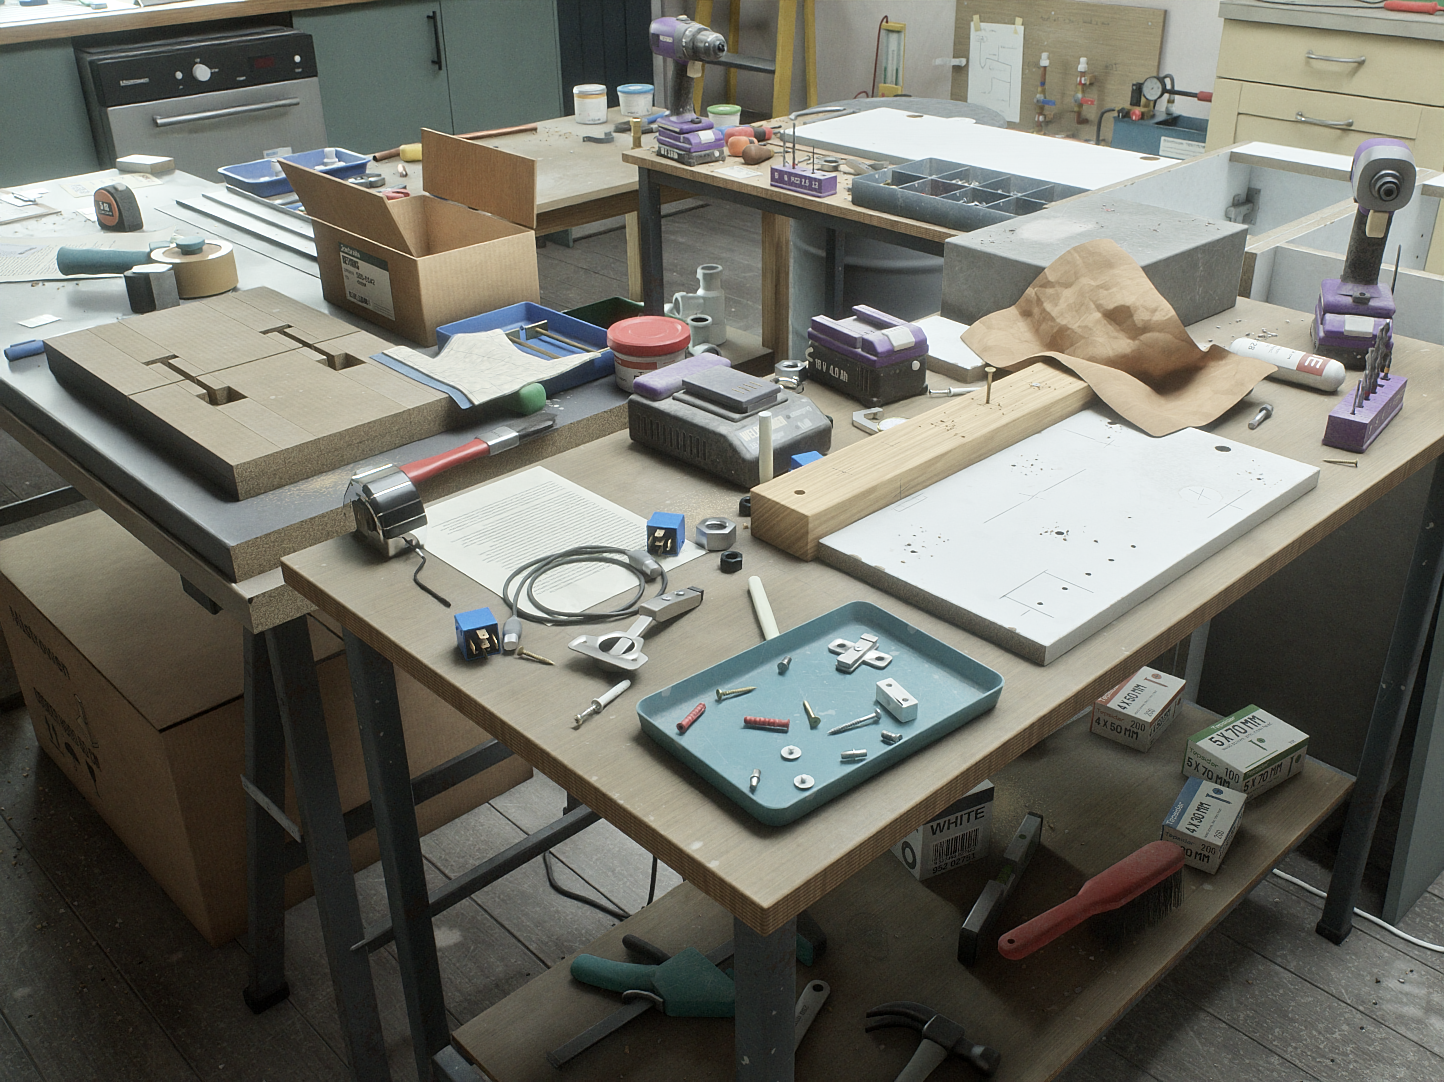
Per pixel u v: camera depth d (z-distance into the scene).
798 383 1.476
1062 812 1.723
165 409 1.420
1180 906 1.558
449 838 2.091
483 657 1.029
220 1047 1.747
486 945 1.895
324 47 3.939
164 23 3.581
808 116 2.808
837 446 1.350
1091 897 1.482
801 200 2.261
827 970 1.498
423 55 4.159
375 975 1.850
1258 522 1.192
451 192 1.837
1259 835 1.680
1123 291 1.443
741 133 2.562
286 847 1.692
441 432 1.452
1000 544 1.133
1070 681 0.990
